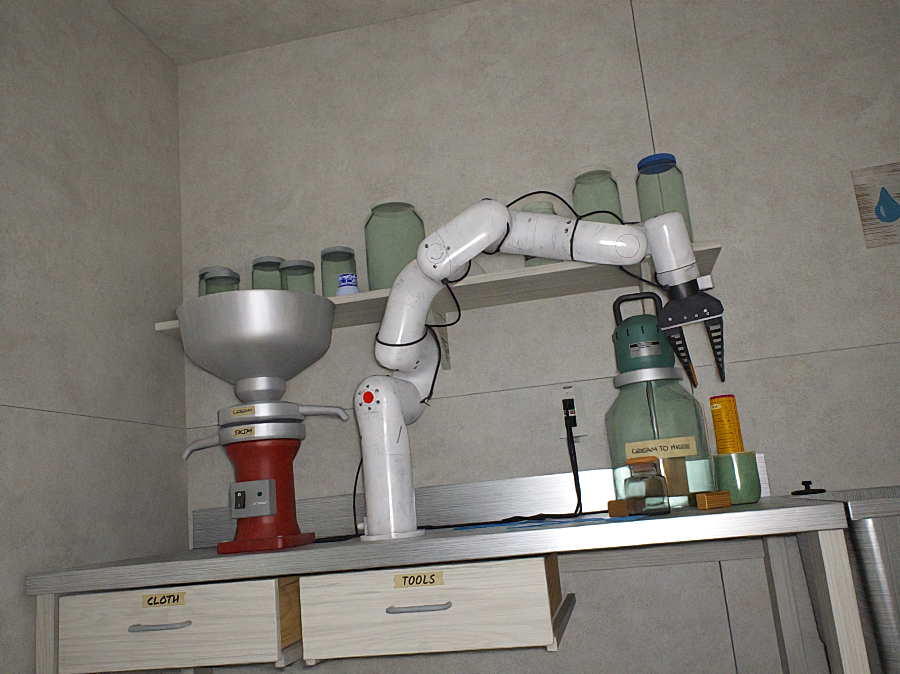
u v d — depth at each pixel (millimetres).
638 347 1549
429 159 2140
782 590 1684
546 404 1952
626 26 2092
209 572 1404
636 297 1619
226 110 2303
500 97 2130
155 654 1408
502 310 2020
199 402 2149
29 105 1695
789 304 1876
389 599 1340
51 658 1467
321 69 2262
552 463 1923
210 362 1597
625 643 1814
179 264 2223
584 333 1965
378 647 1329
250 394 1618
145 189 2102
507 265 2039
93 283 1829
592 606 1844
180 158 2306
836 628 1209
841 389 1818
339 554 1361
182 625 1378
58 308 1699
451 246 1446
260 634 1375
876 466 1773
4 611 1444
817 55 1972
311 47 2282
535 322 1996
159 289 2103
